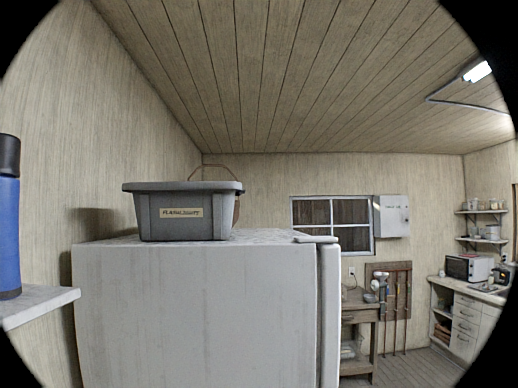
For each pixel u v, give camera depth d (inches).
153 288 22.73
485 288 76.35
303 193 106.73
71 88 25.08
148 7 28.87
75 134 26.34
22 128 18.64
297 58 41.53
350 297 90.51
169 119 62.14
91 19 27.11
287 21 32.59
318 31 34.49
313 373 22.36
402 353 101.05
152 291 22.72
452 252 105.60
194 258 22.91
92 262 22.83
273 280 22.84
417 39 34.11
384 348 100.72
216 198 25.51
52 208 22.81
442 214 106.55
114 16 29.63
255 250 22.98
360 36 35.02
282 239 26.72
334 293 22.79
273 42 37.30
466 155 105.41
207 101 57.96
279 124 73.91
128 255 22.89
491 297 68.12
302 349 22.49
